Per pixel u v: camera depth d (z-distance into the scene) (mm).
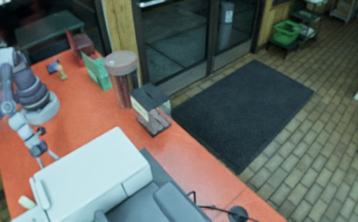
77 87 981
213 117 2082
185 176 652
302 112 2117
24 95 736
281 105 2186
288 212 1399
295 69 2689
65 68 1106
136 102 717
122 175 391
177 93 2358
